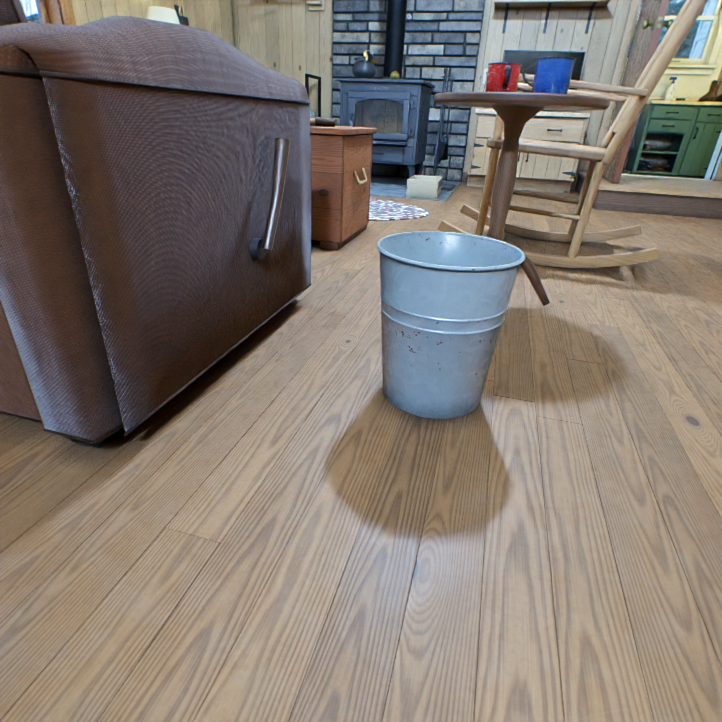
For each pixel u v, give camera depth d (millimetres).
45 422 708
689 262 2028
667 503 708
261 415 871
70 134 543
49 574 559
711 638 521
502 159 1284
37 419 763
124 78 607
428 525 651
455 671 479
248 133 915
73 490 682
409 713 444
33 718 428
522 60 3735
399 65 3813
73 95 539
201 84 758
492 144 1773
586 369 1090
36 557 579
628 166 5529
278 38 4355
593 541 637
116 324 659
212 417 859
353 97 3642
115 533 616
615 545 632
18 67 499
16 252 575
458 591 561
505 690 465
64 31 550
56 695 445
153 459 750
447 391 850
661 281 1754
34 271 580
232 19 4385
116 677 461
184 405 890
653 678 481
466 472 752
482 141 3898
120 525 629
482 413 907
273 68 4478
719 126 4939
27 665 467
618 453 812
